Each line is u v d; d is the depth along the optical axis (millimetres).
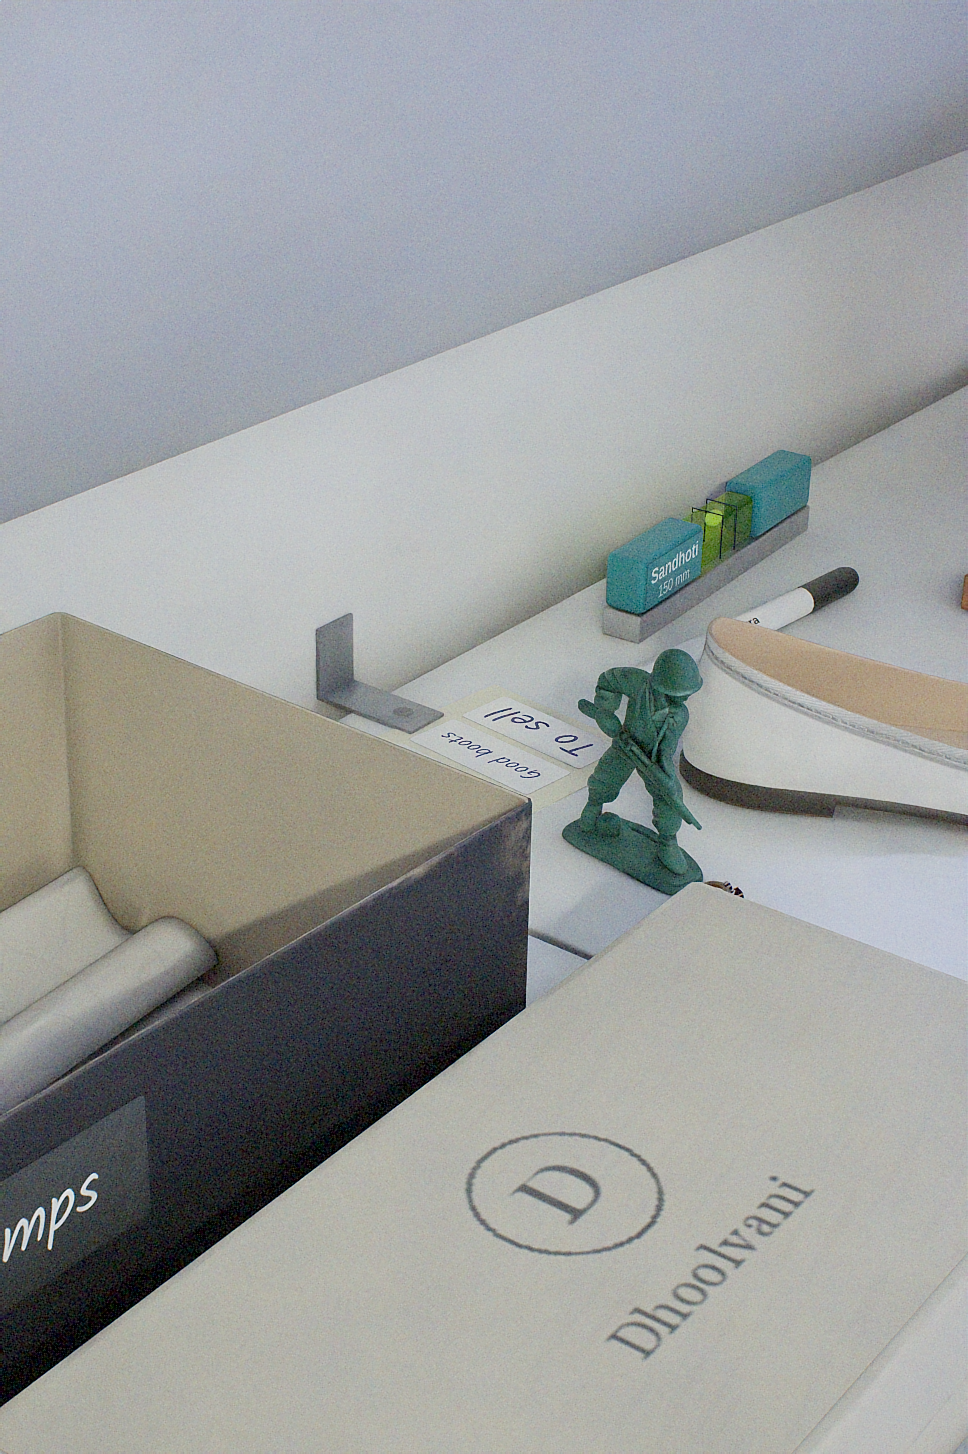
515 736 912
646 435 1073
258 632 898
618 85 652
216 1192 585
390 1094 633
